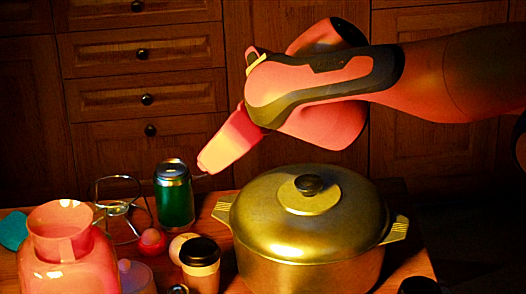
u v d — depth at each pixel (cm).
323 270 181.9
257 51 174.3
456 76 138.6
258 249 183.5
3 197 345.9
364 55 145.8
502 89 135.7
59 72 324.8
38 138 336.6
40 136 336.4
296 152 345.6
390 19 324.0
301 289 184.5
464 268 341.8
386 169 351.3
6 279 198.3
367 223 184.6
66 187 345.7
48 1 312.9
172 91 331.1
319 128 158.1
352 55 147.1
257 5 319.1
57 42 322.0
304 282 183.4
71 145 338.0
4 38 317.8
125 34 320.0
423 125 344.0
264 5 319.0
